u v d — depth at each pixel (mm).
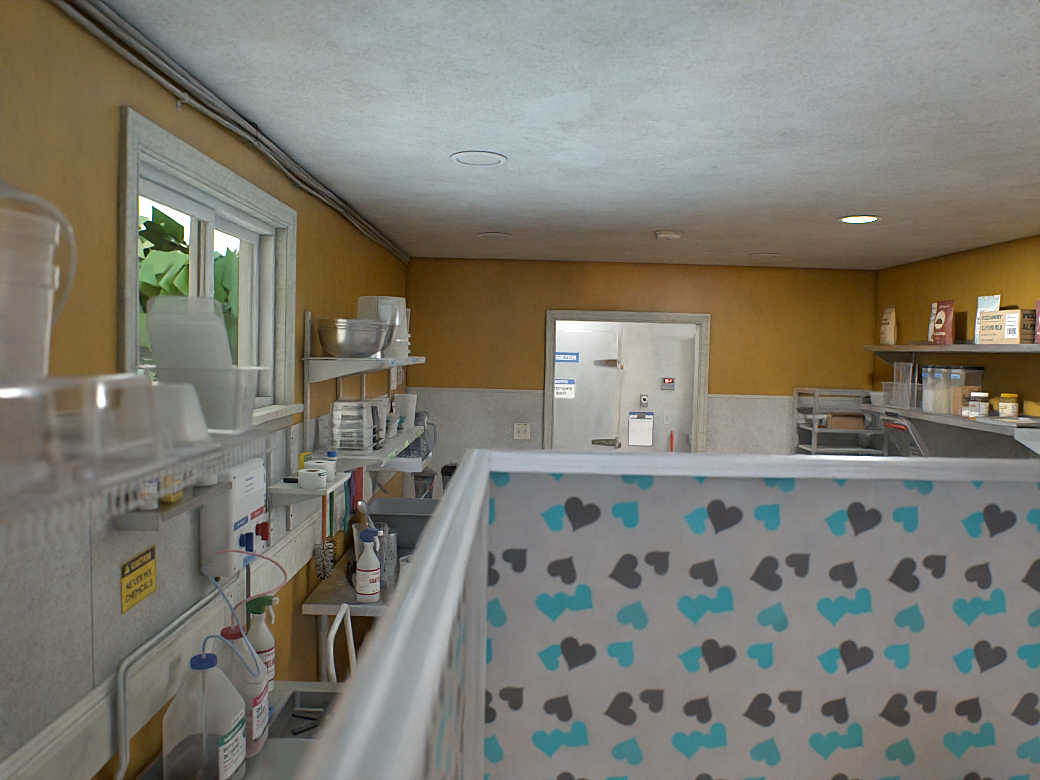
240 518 1927
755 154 2310
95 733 1374
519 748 1183
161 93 1618
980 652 1183
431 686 382
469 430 5252
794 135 2095
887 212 3153
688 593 1173
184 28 1463
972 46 1446
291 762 1731
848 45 1470
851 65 1572
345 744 287
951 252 4251
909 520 1171
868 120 1937
